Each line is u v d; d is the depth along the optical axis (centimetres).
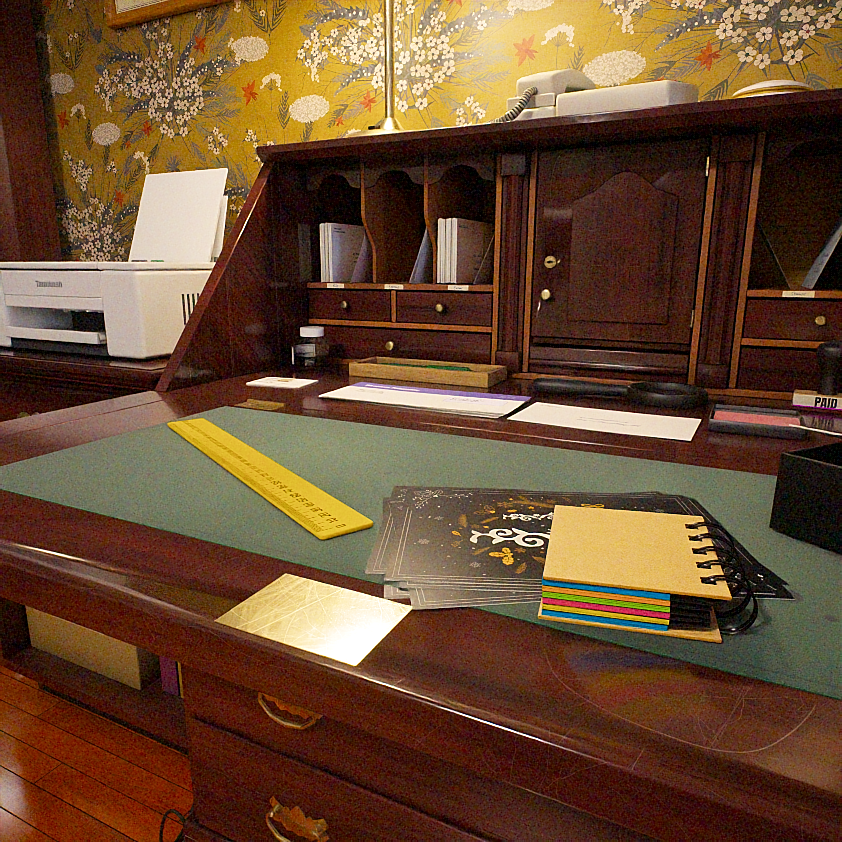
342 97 115.7
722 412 61.3
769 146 68.1
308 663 24.3
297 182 93.4
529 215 80.8
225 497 41.3
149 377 91.4
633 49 93.5
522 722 21.1
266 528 36.4
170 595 29.2
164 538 35.3
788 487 34.9
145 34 132.5
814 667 23.9
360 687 23.3
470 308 86.9
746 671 23.7
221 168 123.7
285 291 93.6
